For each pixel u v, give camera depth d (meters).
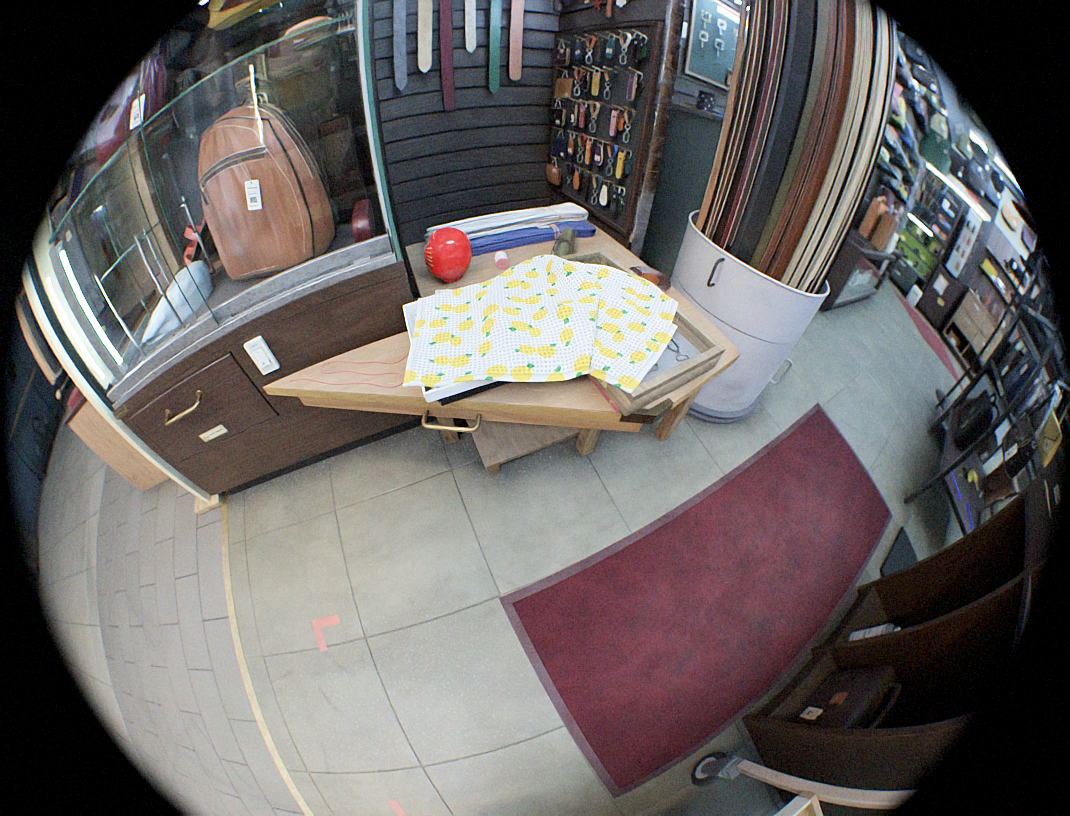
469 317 0.534
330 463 0.818
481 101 0.727
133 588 0.423
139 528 0.565
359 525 0.727
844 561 0.655
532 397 0.513
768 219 0.501
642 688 0.532
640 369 0.465
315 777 0.313
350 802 0.291
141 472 0.603
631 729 0.474
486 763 0.427
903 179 1.158
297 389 0.511
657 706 0.503
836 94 0.192
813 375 1.102
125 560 0.467
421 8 0.361
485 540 0.731
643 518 0.770
